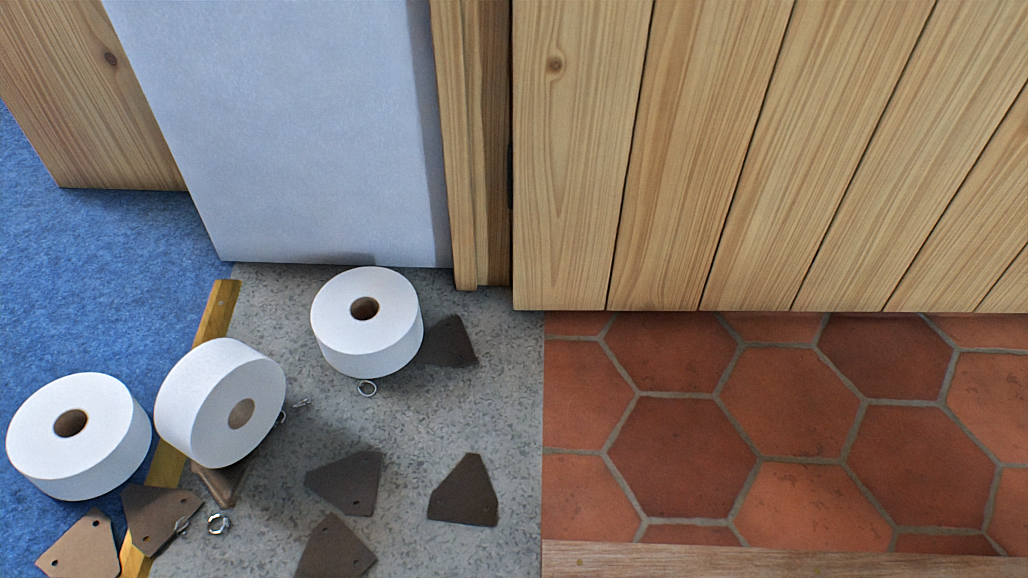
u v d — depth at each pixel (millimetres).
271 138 901
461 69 769
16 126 1249
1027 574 825
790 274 960
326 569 822
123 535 846
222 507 864
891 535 852
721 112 760
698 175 827
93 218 1128
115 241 1102
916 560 834
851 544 846
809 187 841
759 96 745
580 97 746
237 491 875
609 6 669
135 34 796
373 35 787
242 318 1023
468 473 890
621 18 678
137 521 849
